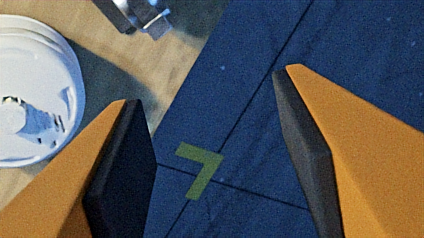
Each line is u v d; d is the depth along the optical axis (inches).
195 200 73.63
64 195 2.06
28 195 2.14
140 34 23.78
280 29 65.09
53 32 22.42
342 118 2.22
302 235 82.68
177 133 67.86
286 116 2.74
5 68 20.55
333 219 2.09
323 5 65.20
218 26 62.65
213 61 64.58
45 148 22.65
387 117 2.13
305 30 66.12
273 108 70.17
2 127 21.01
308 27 66.04
